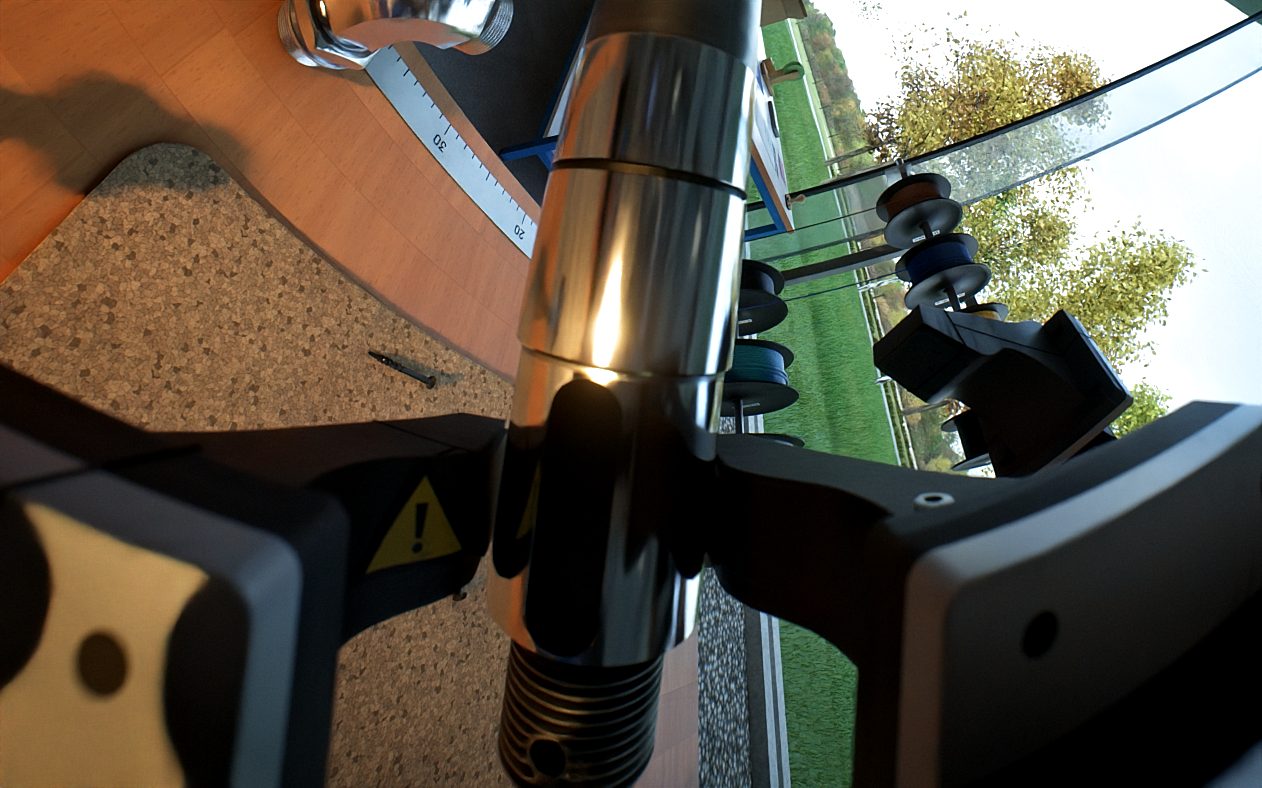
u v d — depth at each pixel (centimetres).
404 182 24.8
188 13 14.5
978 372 10.5
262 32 18.4
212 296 11.6
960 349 9.7
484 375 23.6
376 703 7.4
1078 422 8.9
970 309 76.5
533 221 35.8
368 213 21.4
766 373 94.7
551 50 216.3
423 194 25.9
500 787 7.8
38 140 7.6
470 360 23.2
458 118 31.7
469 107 148.3
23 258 6.2
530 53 197.6
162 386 8.4
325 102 21.1
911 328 10.2
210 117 14.5
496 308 27.8
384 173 23.6
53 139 8.1
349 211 20.3
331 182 19.9
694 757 16.3
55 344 6.1
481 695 10.4
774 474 5.1
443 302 23.8
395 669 8.8
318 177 19.2
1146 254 1271.3
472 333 24.8
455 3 20.4
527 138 175.1
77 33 9.6
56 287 6.7
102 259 8.3
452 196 28.3
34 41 8.1
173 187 11.8
